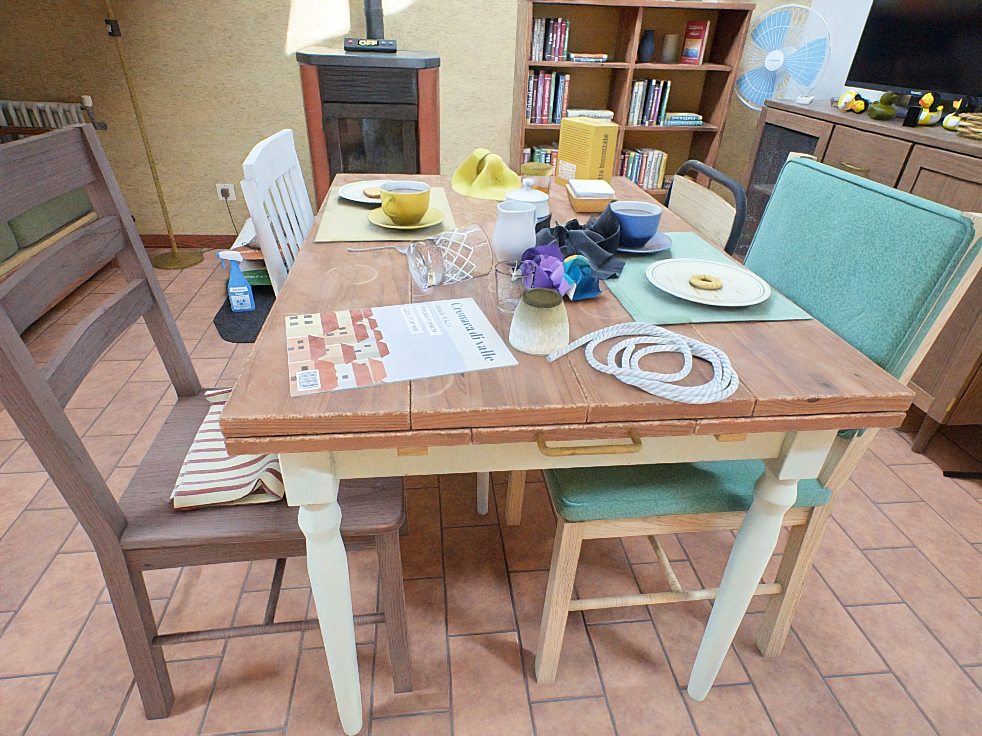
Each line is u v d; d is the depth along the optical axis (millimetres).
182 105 2746
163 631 1199
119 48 2432
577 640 1211
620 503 898
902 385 701
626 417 657
